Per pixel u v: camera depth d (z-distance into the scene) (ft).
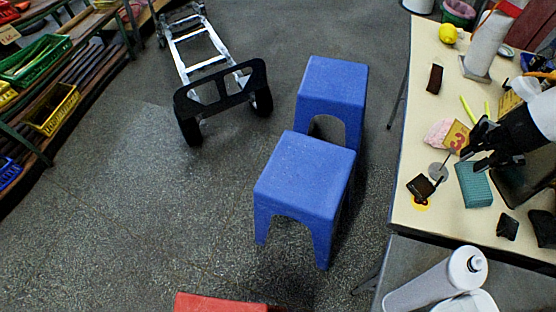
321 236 3.211
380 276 1.734
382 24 7.438
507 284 1.574
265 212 3.330
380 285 1.690
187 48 7.125
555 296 1.513
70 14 6.265
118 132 5.640
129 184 4.918
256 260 4.132
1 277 3.900
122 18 6.789
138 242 4.297
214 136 5.437
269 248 4.230
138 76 6.646
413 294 1.170
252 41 7.090
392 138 5.245
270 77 6.275
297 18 7.649
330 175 3.149
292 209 3.015
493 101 2.540
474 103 2.524
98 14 5.697
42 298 3.686
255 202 3.247
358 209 4.511
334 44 6.890
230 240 4.316
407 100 2.555
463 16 5.797
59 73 6.515
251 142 5.321
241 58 6.711
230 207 4.624
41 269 3.950
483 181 1.965
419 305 1.182
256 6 8.176
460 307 0.932
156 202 4.705
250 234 4.362
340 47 6.815
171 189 4.839
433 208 1.957
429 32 3.217
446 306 0.947
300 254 4.160
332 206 2.938
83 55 6.851
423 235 1.903
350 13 7.774
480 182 1.963
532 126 1.136
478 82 2.700
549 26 3.060
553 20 3.022
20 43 8.720
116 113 5.968
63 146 5.533
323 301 3.753
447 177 2.073
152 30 7.902
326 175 3.152
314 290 3.851
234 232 4.387
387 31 7.233
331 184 3.087
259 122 5.574
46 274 3.902
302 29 7.312
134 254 4.178
